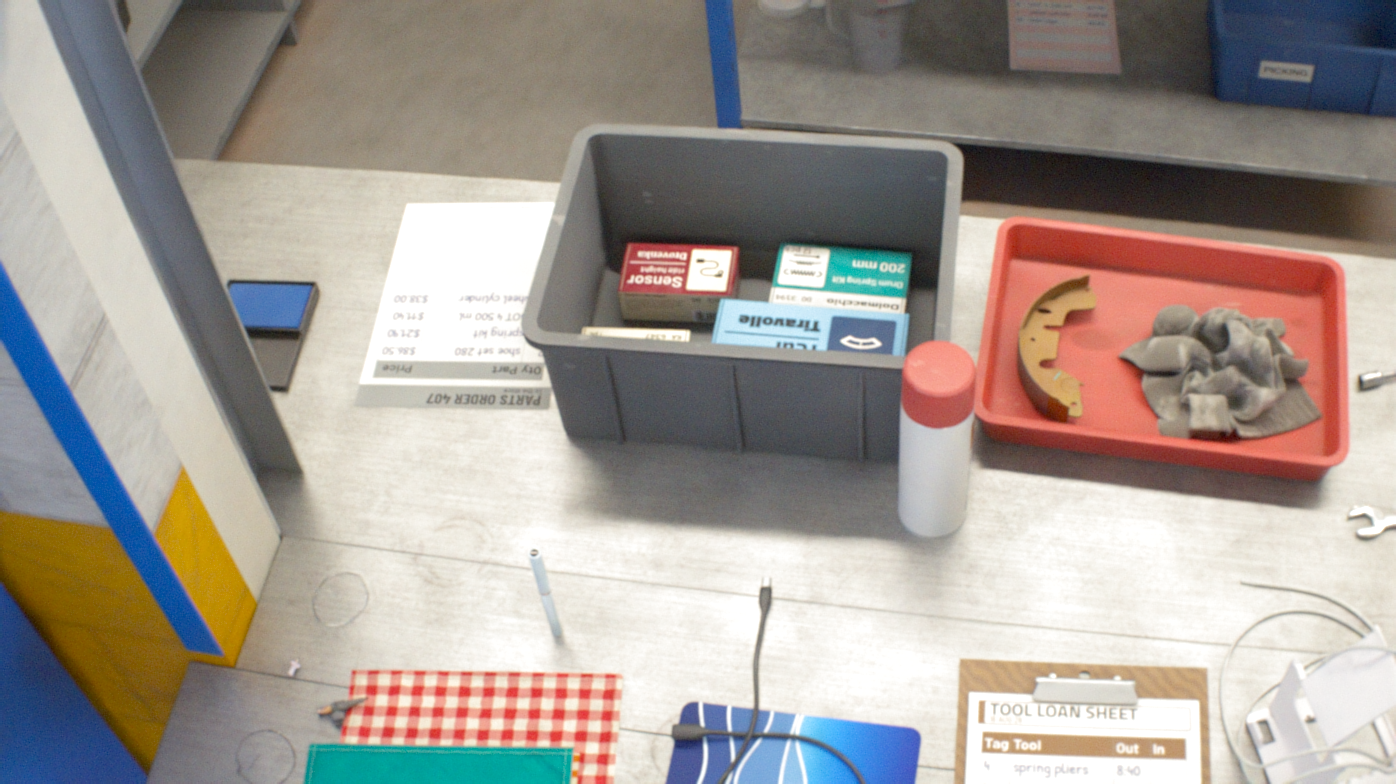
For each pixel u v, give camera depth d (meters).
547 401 1.760
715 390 1.625
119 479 1.343
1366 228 3.122
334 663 1.583
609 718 1.526
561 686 1.550
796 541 1.631
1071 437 1.644
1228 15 3.199
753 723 1.501
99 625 1.584
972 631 1.553
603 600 1.606
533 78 3.555
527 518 1.671
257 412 1.654
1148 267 1.798
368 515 1.687
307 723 1.544
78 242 1.243
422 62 3.621
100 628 1.589
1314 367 1.706
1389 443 1.642
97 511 1.400
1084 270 1.812
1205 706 1.479
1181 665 1.511
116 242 1.301
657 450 1.711
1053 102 3.078
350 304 1.868
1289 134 2.988
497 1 3.732
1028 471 1.660
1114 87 3.093
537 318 1.606
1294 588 1.545
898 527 1.631
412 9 3.742
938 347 1.481
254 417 1.663
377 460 1.730
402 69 3.612
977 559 1.602
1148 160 2.991
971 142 3.044
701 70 3.529
